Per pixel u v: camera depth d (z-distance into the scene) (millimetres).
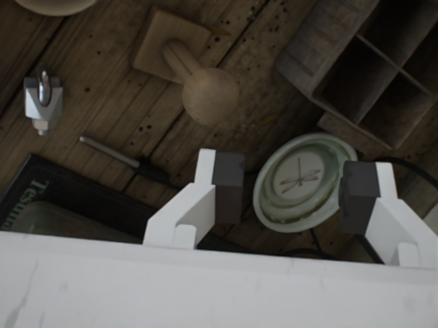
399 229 164
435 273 141
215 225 493
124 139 416
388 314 132
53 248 144
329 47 386
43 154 398
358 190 173
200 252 145
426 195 531
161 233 158
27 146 390
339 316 132
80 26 361
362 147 431
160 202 458
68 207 424
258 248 528
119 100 398
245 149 462
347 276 140
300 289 137
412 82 424
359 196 171
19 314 130
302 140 444
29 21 347
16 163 394
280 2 404
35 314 130
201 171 177
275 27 413
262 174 447
